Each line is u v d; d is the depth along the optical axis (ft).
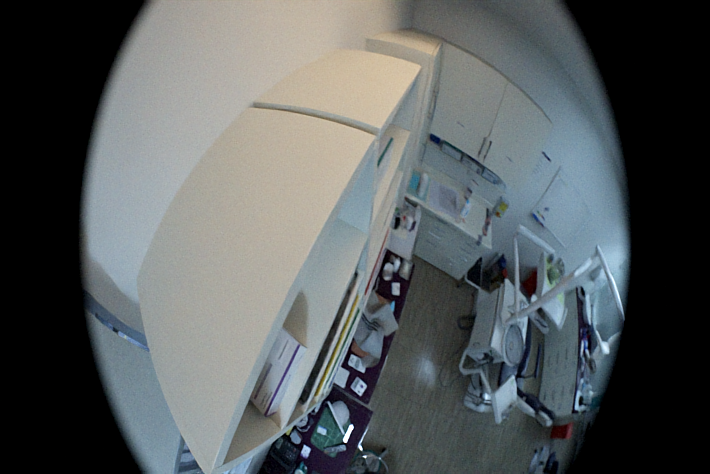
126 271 0.297
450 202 5.650
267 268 0.433
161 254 0.440
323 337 0.890
